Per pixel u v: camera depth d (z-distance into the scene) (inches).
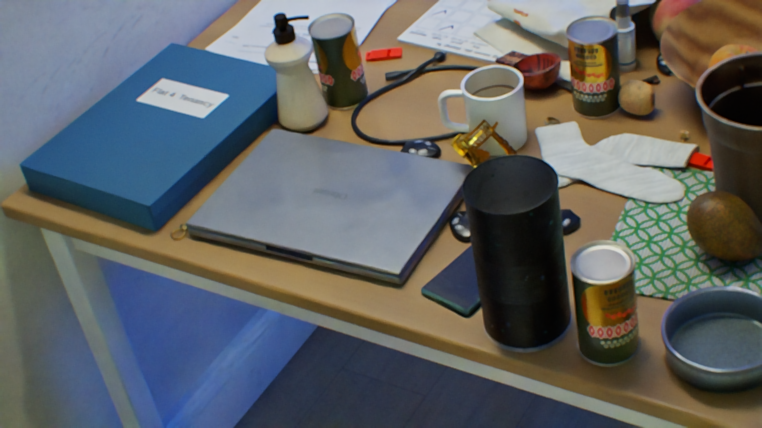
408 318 59.57
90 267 75.30
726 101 61.35
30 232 75.06
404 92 74.39
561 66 73.76
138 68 79.92
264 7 84.64
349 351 100.53
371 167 67.61
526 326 55.72
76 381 81.24
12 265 74.40
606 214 63.15
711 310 56.34
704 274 58.59
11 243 73.97
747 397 52.77
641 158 65.67
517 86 67.94
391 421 94.16
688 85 65.37
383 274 61.41
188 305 89.43
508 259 53.43
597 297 52.91
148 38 80.11
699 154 65.22
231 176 68.94
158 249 66.51
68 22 74.07
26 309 76.13
